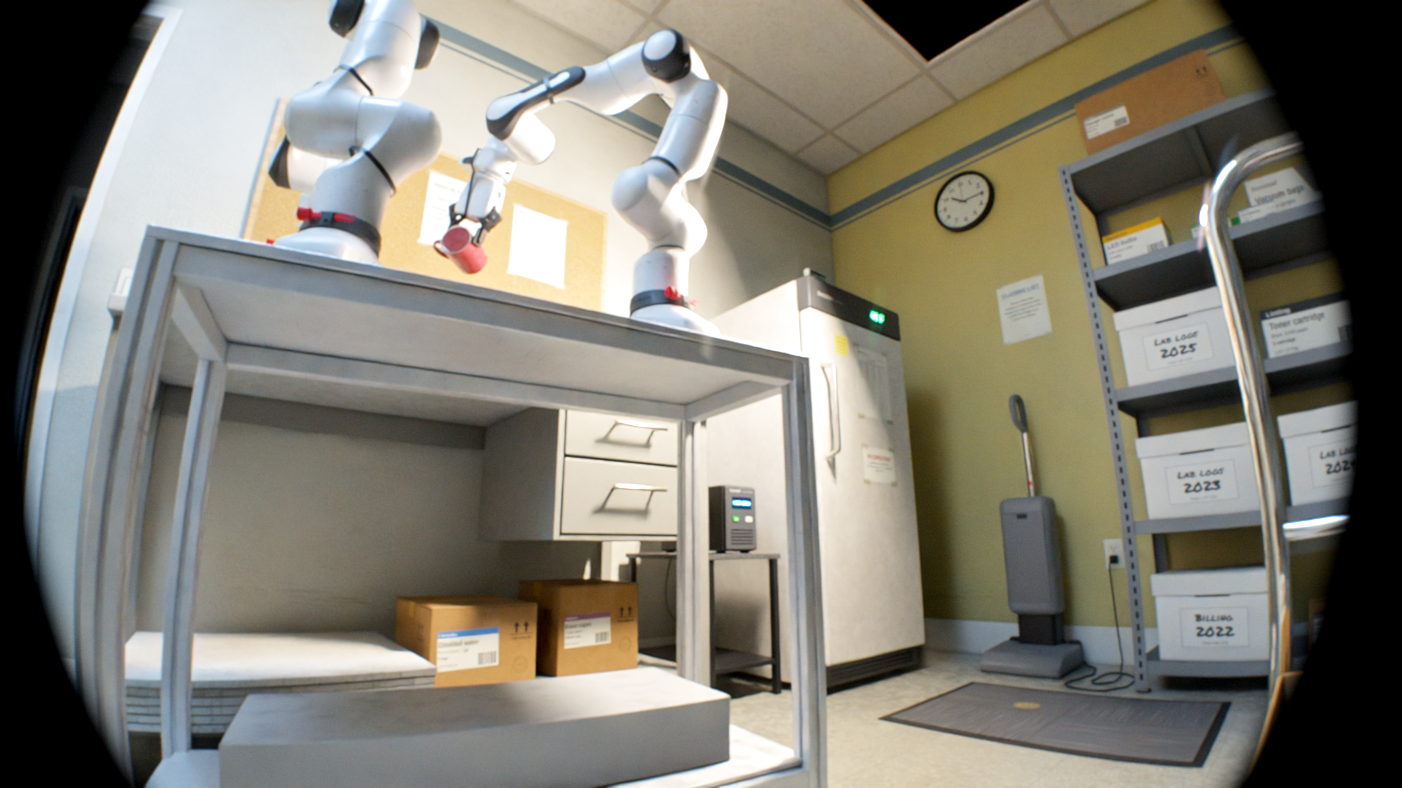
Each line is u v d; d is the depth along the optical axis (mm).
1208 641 1497
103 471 507
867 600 1996
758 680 2091
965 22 2408
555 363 1033
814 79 2795
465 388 1090
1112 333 2219
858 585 1980
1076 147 2405
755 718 1614
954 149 2903
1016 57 2575
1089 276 1909
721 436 2379
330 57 1828
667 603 2263
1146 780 975
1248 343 481
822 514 1931
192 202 1511
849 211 3413
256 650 1188
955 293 2808
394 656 1241
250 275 618
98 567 491
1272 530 443
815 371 2049
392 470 1752
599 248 2379
